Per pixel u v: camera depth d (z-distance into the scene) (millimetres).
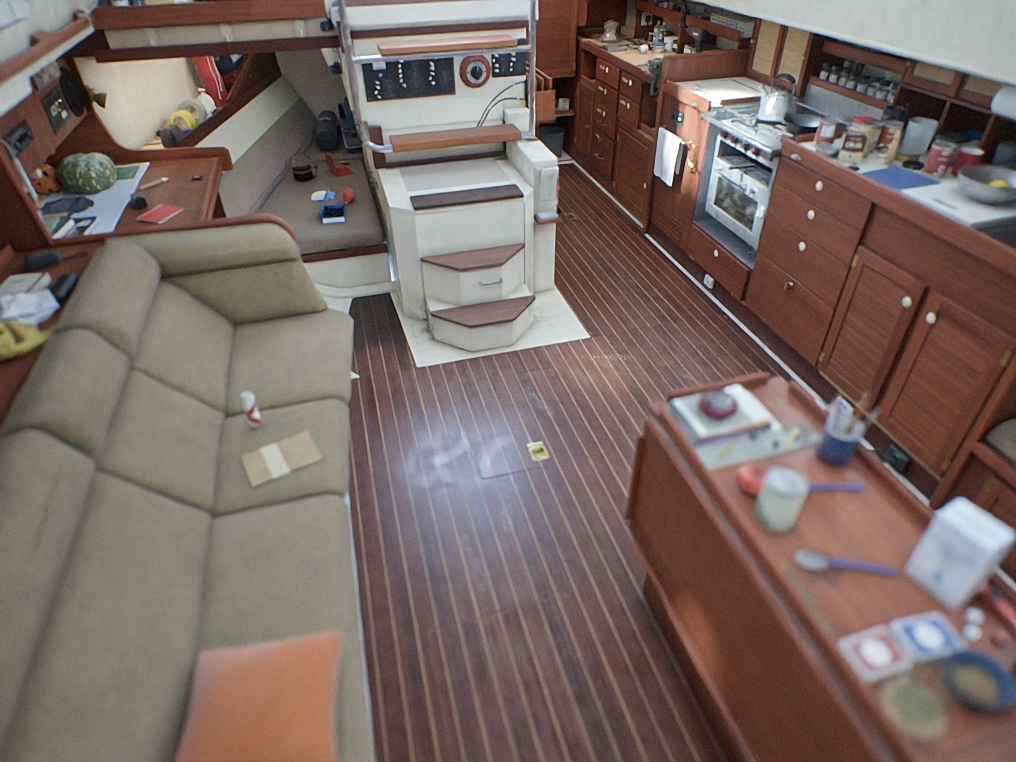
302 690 1238
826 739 1067
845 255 2430
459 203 2931
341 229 3310
